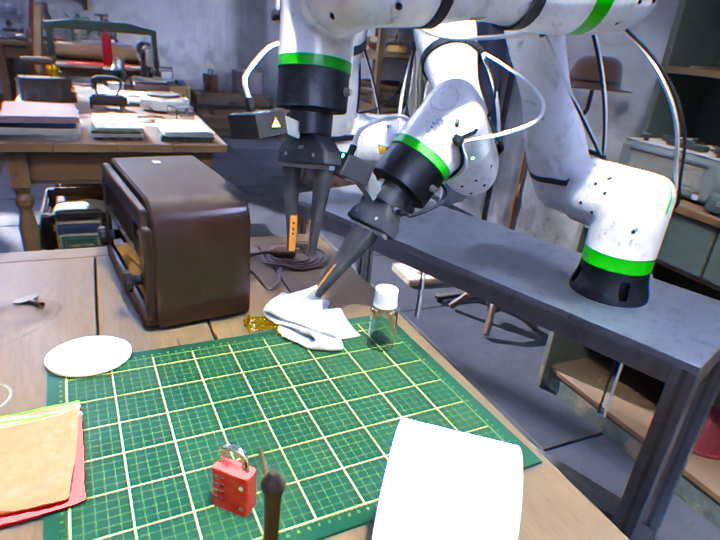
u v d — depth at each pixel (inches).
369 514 20.11
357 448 23.25
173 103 97.75
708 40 67.49
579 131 43.04
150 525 18.82
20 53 195.06
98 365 26.48
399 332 32.76
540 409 77.42
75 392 24.92
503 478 15.32
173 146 75.42
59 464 20.19
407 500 15.06
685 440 48.52
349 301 36.20
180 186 30.71
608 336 38.74
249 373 27.52
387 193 32.07
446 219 58.99
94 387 25.38
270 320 32.89
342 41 28.42
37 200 139.40
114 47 137.77
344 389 27.02
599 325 39.06
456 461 15.72
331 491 20.95
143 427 23.23
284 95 28.94
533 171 45.93
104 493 19.88
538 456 24.01
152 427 23.28
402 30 140.86
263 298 35.45
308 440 23.43
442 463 15.65
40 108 74.69
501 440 24.59
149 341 29.57
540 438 71.61
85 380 25.79
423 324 97.41
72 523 18.60
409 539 14.81
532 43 38.38
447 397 27.19
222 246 30.45
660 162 62.91
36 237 74.89
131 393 25.22
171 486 20.46
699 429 47.23
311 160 29.74
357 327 32.85
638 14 31.33
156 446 22.28
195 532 18.72
